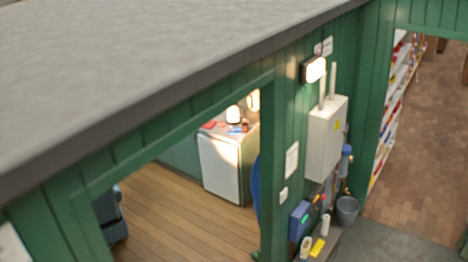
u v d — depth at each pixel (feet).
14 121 2.642
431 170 13.645
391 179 13.384
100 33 5.147
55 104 2.889
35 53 4.497
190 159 13.231
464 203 11.675
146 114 3.070
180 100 3.400
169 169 14.841
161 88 3.143
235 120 11.919
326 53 7.435
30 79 3.536
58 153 2.408
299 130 7.254
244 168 11.830
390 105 12.200
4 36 5.946
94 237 3.362
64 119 2.621
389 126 12.657
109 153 3.304
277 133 6.362
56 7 8.512
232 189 12.319
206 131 11.712
